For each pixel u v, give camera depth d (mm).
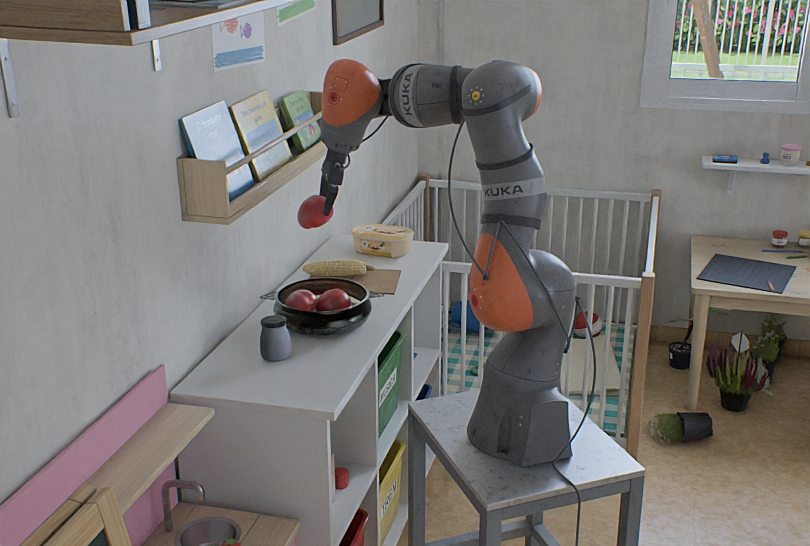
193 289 2222
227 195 2091
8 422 1625
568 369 3246
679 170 3920
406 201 3853
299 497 2149
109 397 1918
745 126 3799
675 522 3001
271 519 2133
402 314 2534
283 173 2391
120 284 1916
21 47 1570
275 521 2126
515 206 2028
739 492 3154
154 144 1994
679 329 4151
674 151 3898
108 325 1888
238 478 2171
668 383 3844
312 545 2189
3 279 1576
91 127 1773
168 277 2102
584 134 3960
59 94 1674
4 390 1606
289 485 2144
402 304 2578
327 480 2114
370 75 2228
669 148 3898
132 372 1994
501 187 2031
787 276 3530
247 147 2334
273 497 2167
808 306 3395
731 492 3153
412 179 4113
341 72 2207
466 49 3952
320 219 2334
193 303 2228
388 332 2415
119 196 1884
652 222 3609
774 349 3772
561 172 4039
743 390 3580
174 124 2067
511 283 2022
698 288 3438
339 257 2910
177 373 2185
